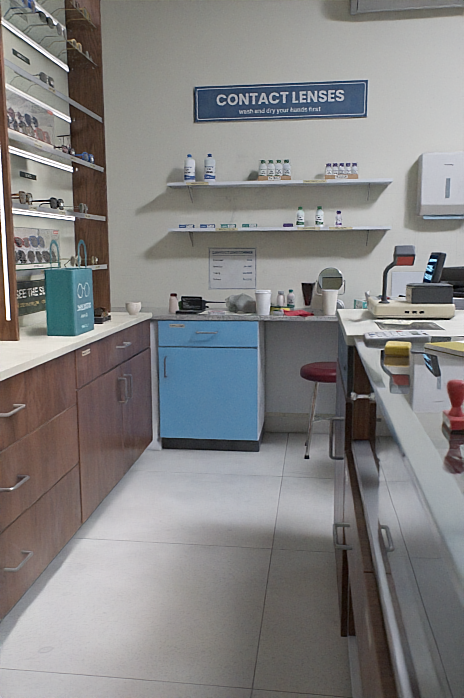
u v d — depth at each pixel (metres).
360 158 3.751
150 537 2.583
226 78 3.783
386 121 3.703
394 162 3.730
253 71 3.758
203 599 2.125
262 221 3.877
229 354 3.535
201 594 2.156
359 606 1.129
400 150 3.716
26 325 2.904
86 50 3.313
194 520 2.742
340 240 3.834
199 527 2.673
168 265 3.992
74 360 2.399
